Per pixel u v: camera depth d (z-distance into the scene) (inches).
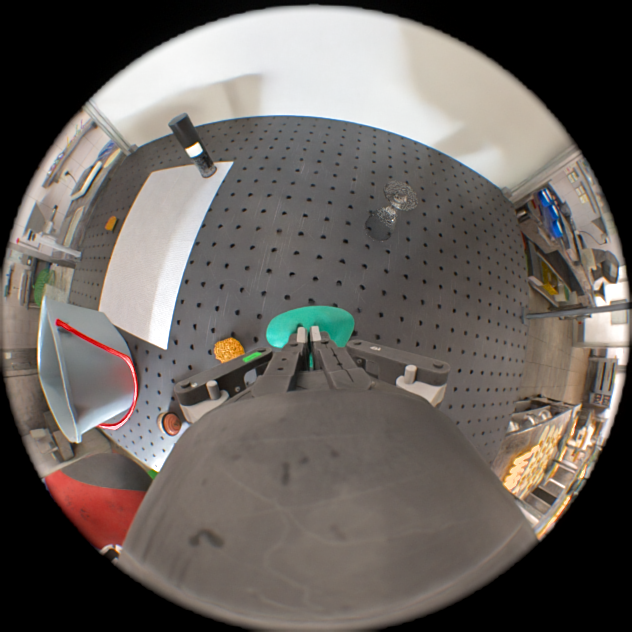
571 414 19.74
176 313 16.37
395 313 16.84
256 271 16.73
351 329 9.95
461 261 17.31
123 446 15.19
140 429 15.55
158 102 9.19
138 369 15.95
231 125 17.67
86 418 7.39
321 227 17.05
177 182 17.03
